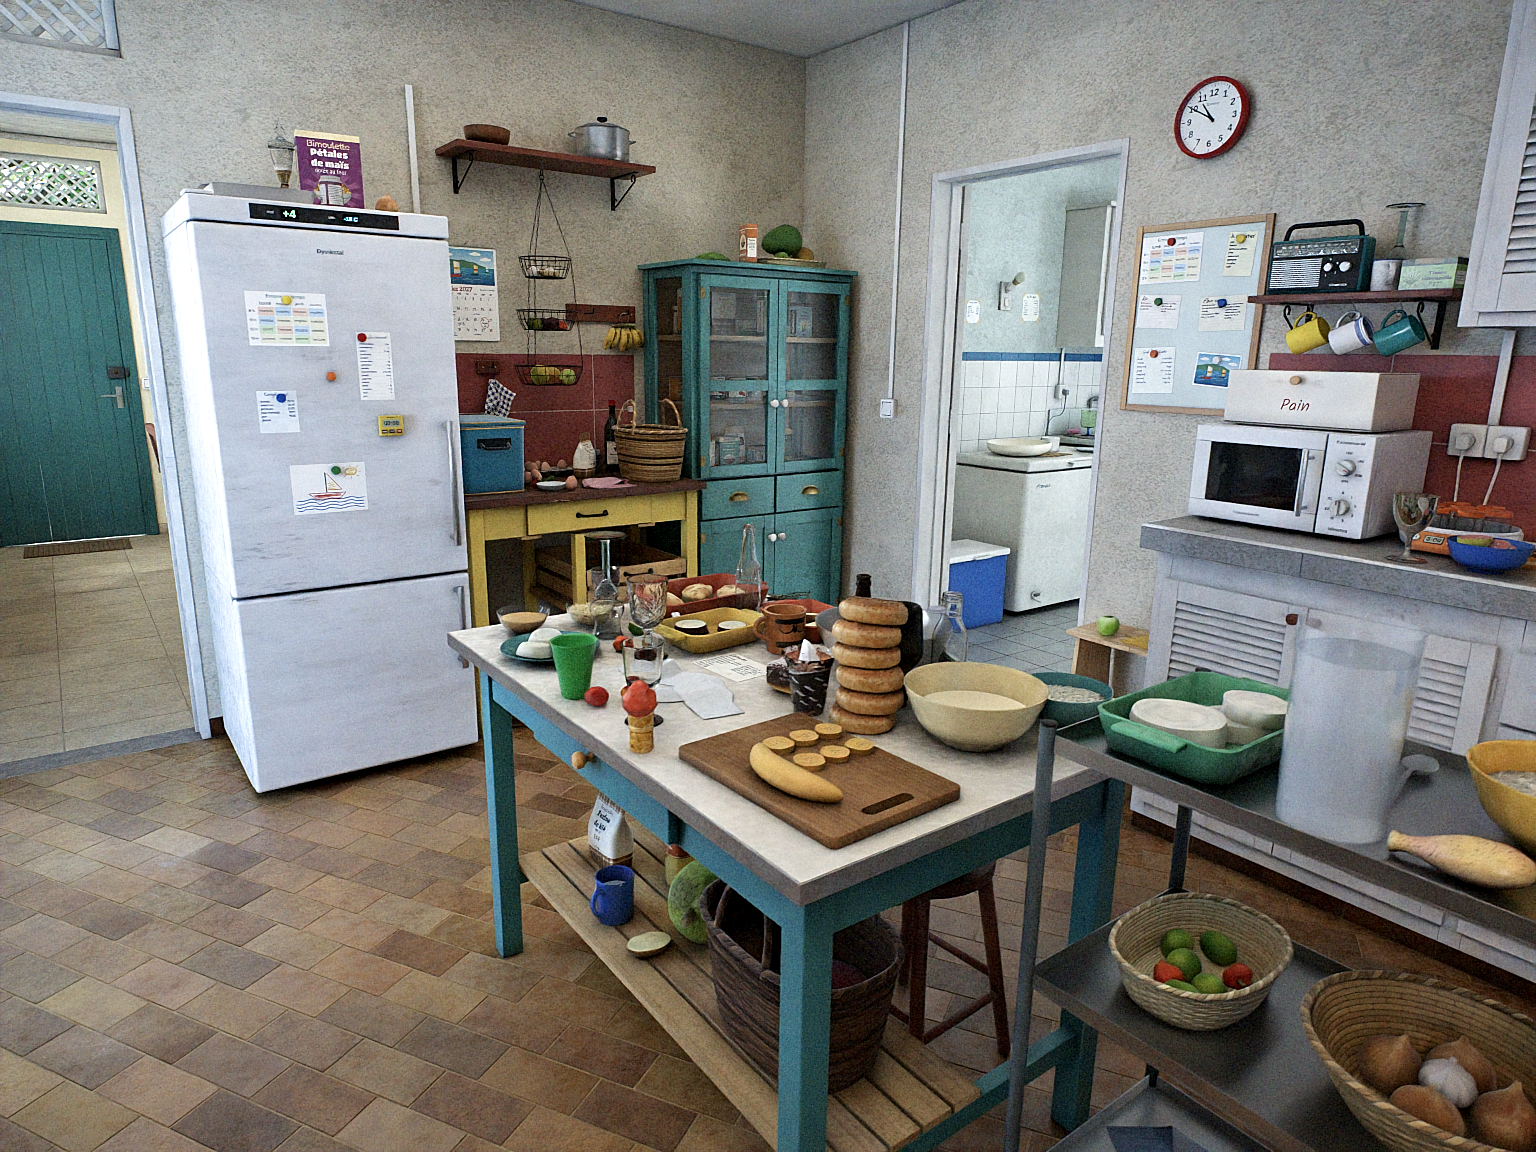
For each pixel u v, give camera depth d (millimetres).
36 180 6350
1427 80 2498
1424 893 921
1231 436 2608
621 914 1979
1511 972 2154
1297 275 2683
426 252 2916
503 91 3630
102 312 6643
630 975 1828
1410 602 2223
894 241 4098
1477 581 2041
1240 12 2849
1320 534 2525
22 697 3825
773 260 4093
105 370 6717
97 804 2954
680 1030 1682
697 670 1875
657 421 4163
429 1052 1935
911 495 4210
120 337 6731
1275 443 2517
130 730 3516
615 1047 1956
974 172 3708
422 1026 2009
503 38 3592
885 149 4072
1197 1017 1240
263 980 2147
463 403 3763
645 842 2321
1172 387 3161
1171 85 3044
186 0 3007
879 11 3768
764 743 1464
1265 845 2555
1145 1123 1565
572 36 3744
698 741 1491
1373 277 2517
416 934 2322
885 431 4290
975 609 4955
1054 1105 1780
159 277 3105
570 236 3896
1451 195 2488
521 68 3653
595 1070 1893
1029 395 5782
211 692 3435
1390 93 2568
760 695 1744
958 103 3730
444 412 3042
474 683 3285
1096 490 3452
